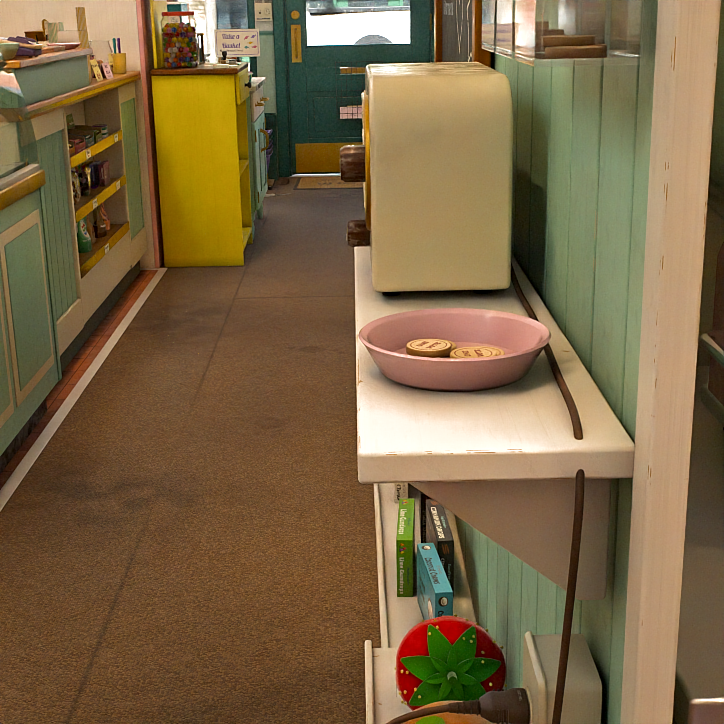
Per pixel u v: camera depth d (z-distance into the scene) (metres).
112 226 5.044
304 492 3.015
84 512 2.923
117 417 3.596
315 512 2.896
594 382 0.788
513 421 0.715
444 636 1.292
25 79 3.522
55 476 3.152
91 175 4.783
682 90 0.578
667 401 0.625
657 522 0.646
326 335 4.436
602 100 0.770
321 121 8.423
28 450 3.342
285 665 2.229
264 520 2.857
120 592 2.520
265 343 4.348
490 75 0.987
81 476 3.149
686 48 0.572
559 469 0.674
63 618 2.417
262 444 3.350
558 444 0.677
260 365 4.084
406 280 0.999
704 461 1.045
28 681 2.194
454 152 0.968
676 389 0.623
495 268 0.997
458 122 0.962
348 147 1.037
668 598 0.660
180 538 2.770
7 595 2.517
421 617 1.671
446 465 0.673
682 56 0.573
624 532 0.730
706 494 0.975
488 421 0.716
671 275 0.605
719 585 0.825
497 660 1.298
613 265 0.747
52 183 3.878
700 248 0.601
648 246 0.626
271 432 3.443
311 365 4.072
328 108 8.396
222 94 5.414
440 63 1.174
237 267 5.616
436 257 0.993
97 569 2.625
